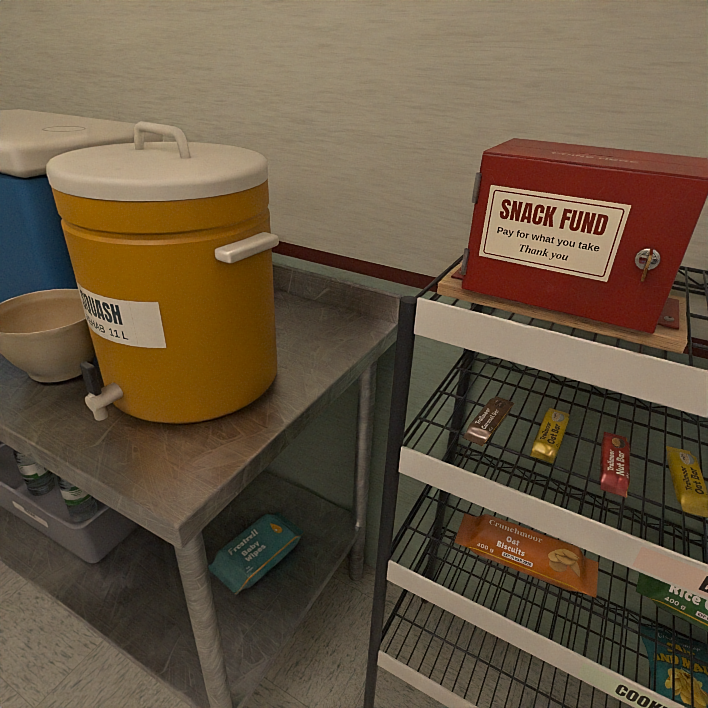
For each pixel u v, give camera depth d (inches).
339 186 37.56
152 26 39.62
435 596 30.42
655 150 27.10
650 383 18.66
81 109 47.64
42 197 32.06
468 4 28.45
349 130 35.25
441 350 39.38
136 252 22.47
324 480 53.86
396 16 30.57
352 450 49.57
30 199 31.81
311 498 53.19
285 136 37.99
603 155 19.88
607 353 18.97
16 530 48.38
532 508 23.90
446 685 45.99
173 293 23.68
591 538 22.97
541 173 18.85
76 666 46.25
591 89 27.33
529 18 27.32
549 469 39.21
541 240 19.88
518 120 29.74
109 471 24.82
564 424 28.14
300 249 41.95
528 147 20.99
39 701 43.69
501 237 20.61
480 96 30.19
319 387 31.69
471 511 45.23
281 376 32.61
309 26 33.46
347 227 38.76
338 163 36.78
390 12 30.64
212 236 23.35
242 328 26.65
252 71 36.99
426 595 30.82
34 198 31.85
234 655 39.13
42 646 47.67
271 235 25.33
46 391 30.30
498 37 28.42
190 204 22.04
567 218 19.06
